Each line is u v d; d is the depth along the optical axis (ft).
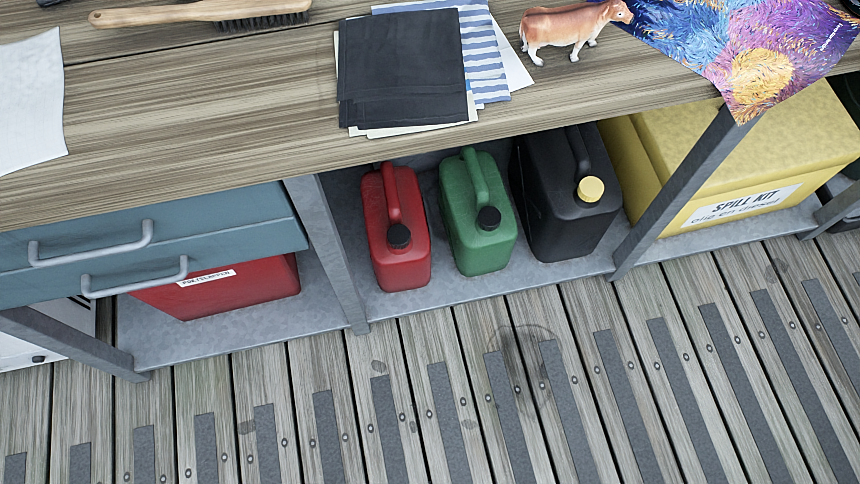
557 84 2.347
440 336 4.780
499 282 4.651
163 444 4.445
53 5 2.517
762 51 2.405
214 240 2.741
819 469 4.370
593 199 3.890
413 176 4.335
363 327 4.596
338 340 4.767
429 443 4.446
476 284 4.644
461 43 2.348
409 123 2.248
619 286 4.952
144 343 4.455
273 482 4.327
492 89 2.315
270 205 2.563
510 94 2.327
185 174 2.181
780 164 4.056
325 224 2.875
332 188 4.995
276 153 2.217
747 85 2.383
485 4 2.459
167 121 2.276
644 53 2.410
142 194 2.196
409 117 2.254
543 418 4.517
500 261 4.478
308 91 2.334
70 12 2.501
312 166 2.274
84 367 4.680
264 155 2.214
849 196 4.483
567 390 4.595
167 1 2.527
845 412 4.560
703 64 2.382
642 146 4.340
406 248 4.050
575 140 3.992
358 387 4.614
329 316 4.540
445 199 4.368
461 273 4.628
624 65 2.385
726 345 4.741
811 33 2.448
